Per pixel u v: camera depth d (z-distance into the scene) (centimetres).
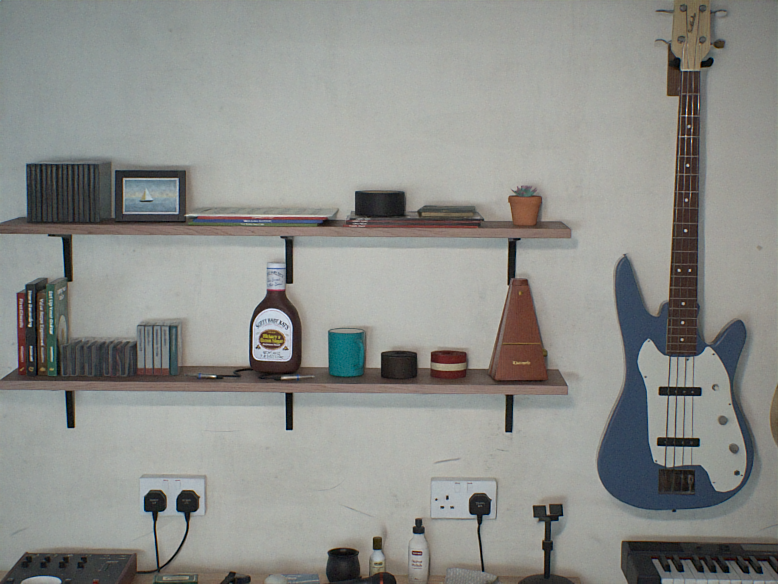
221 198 351.3
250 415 357.1
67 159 350.7
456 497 354.7
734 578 329.0
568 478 358.0
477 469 358.0
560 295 353.0
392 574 340.5
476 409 356.3
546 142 349.0
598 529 359.3
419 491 358.7
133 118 349.4
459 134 349.0
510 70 347.3
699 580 328.0
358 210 338.6
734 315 353.1
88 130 349.9
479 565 360.6
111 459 358.6
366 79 347.8
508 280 351.5
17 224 331.7
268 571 361.3
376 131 349.2
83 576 336.8
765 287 352.3
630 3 345.2
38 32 347.4
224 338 355.0
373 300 353.6
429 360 355.1
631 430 341.9
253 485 359.0
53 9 346.8
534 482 358.2
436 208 336.6
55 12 346.9
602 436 344.0
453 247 352.0
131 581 349.5
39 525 360.6
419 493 358.8
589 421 356.4
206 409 357.0
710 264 351.8
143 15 346.7
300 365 355.6
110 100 349.0
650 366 340.3
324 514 359.6
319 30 346.7
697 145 334.7
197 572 361.5
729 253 351.5
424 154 349.7
